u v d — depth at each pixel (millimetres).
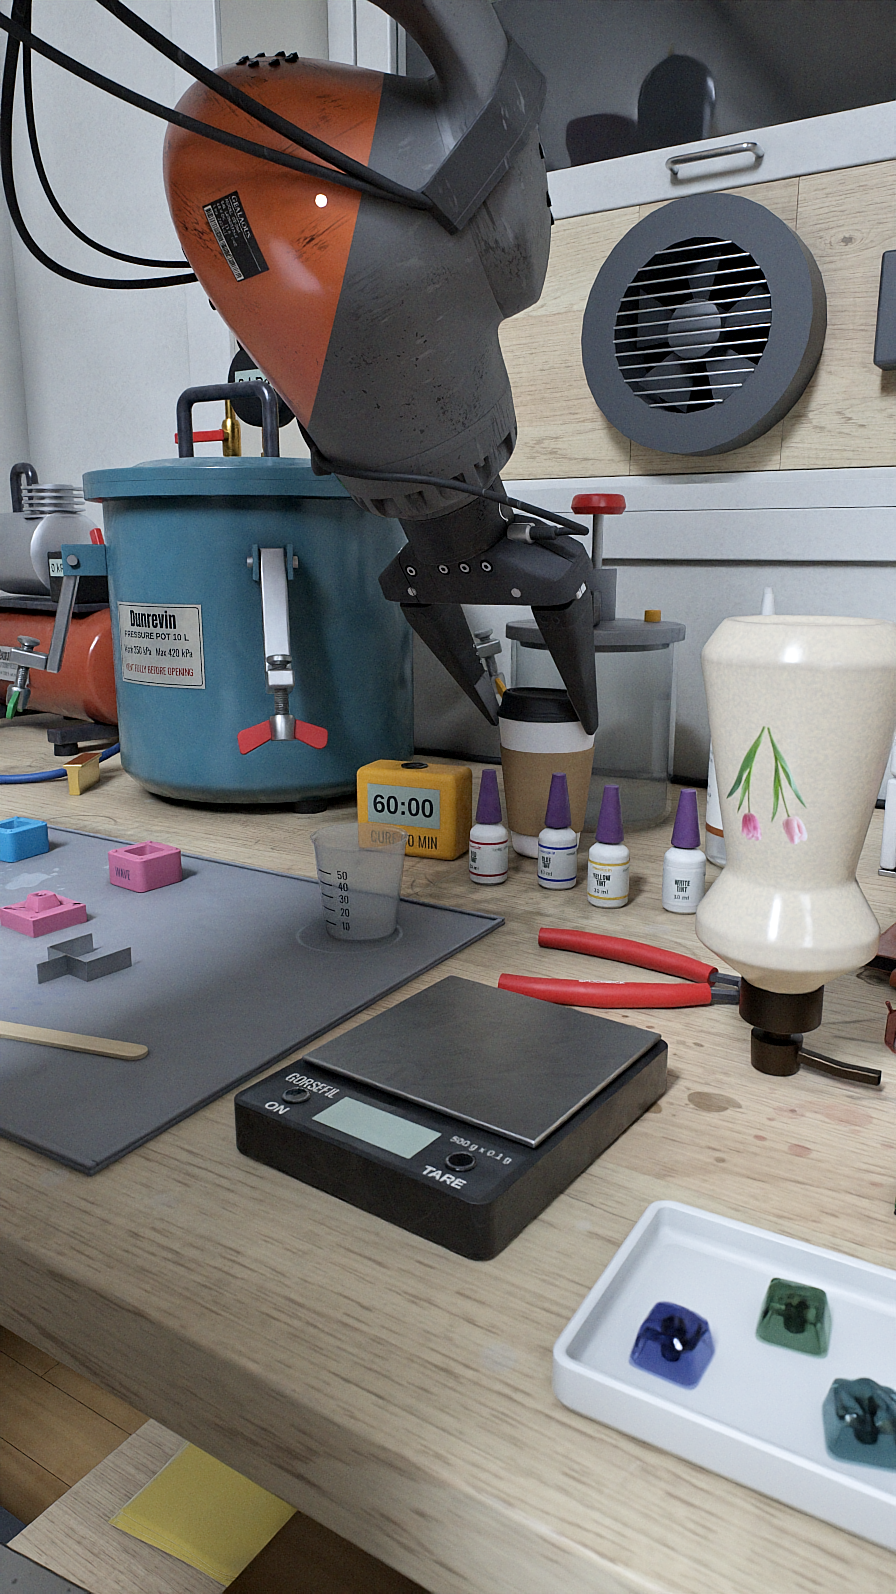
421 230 440
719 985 498
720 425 971
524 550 572
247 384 789
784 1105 391
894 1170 351
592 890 604
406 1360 269
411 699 876
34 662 837
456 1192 306
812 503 820
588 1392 247
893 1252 310
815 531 822
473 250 451
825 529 818
